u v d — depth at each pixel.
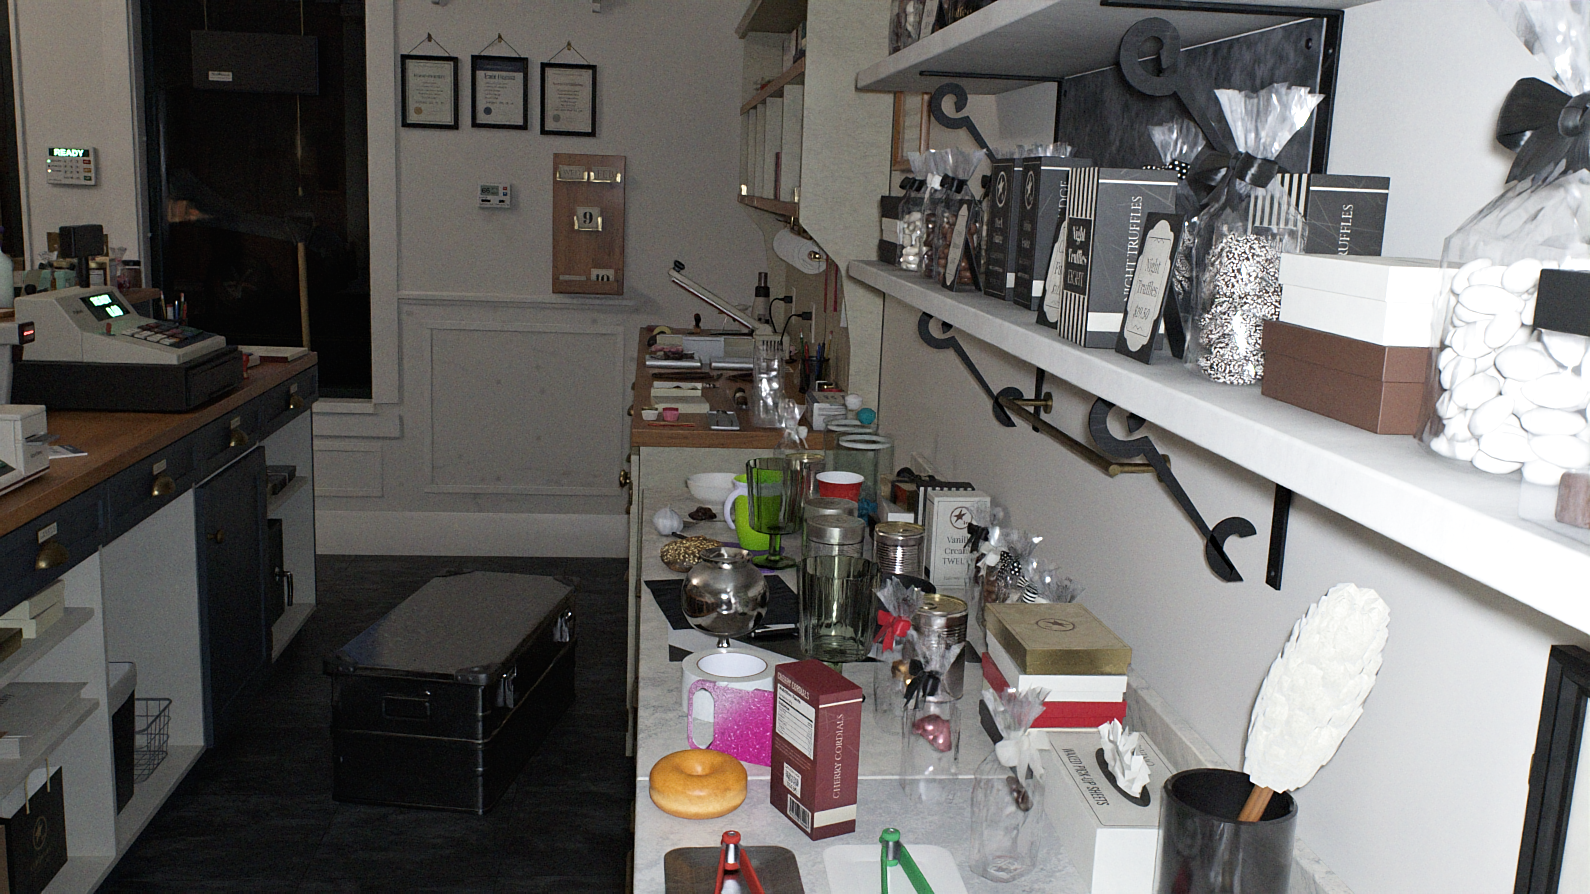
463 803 3.191
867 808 1.298
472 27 4.978
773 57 5.079
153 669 3.184
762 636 1.773
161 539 3.128
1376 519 0.590
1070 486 1.722
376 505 5.276
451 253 5.123
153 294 4.050
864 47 2.991
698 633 1.778
